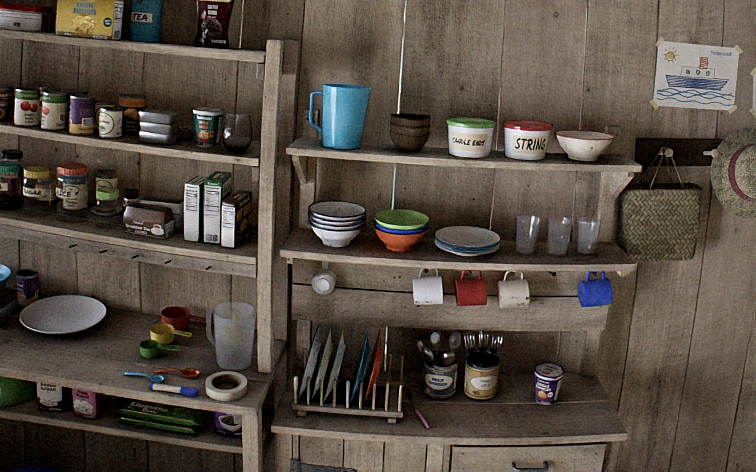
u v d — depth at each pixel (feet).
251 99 6.275
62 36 5.286
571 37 6.509
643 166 6.467
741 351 6.404
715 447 6.309
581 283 5.803
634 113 6.497
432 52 6.416
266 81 5.388
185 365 5.106
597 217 6.192
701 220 6.473
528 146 5.633
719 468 6.294
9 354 4.674
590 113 6.469
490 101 6.420
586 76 6.490
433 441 4.823
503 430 4.980
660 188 6.083
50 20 5.837
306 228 5.937
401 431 4.880
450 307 5.909
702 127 6.533
